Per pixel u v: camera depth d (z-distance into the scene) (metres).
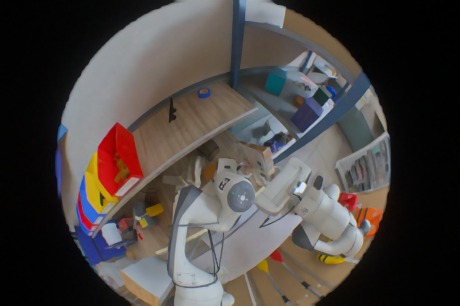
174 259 0.135
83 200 0.159
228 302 0.174
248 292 0.541
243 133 1.158
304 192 0.201
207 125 0.356
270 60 0.414
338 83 1.031
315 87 0.534
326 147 1.741
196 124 0.358
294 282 0.361
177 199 0.229
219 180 0.282
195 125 0.357
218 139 0.750
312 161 1.644
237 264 0.544
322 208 0.148
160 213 0.606
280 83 0.364
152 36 0.080
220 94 0.403
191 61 0.267
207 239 1.194
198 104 0.386
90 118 0.124
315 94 0.346
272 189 0.255
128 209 0.595
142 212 0.480
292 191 0.234
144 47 0.103
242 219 1.185
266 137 1.148
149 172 0.311
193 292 0.084
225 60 0.332
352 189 1.109
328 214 0.131
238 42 0.222
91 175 0.228
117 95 0.179
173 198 0.639
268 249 0.574
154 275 0.660
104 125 0.208
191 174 0.662
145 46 0.102
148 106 0.328
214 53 0.274
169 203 0.628
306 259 0.568
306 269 0.425
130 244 0.492
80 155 0.136
